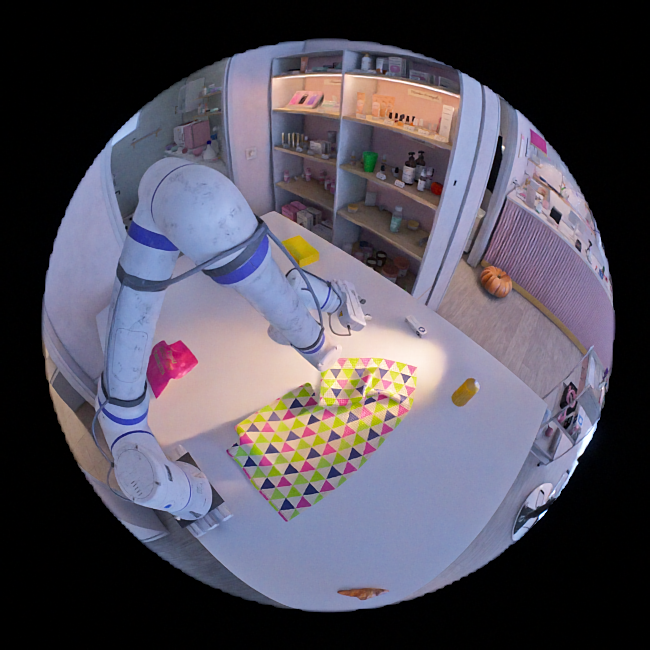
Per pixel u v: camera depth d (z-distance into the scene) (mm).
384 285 1275
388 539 620
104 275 1255
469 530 604
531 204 1823
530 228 1921
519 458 753
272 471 747
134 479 406
